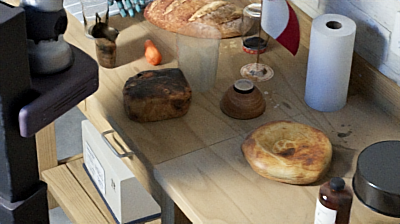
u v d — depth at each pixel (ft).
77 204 10.992
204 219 7.497
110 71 9.038
